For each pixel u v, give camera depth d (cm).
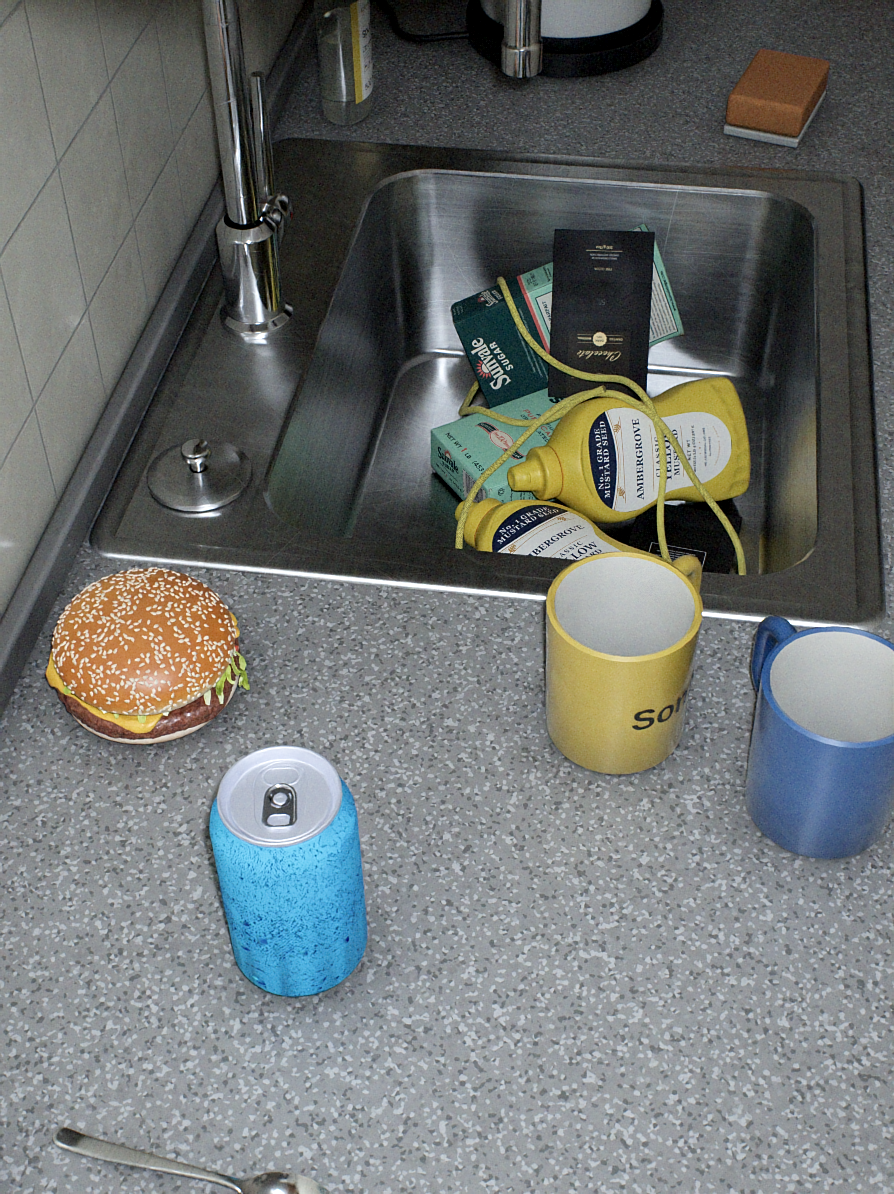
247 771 72.0
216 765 87.2
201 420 108.2
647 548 122.5
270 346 114.0
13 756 87.9
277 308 114.7
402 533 125.4
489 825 84.1
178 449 104.9
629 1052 74.7
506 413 129.0
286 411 108.7
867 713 83.4
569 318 128.5
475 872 82.0
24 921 80.3
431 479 129.9
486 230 133.7
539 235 133.2
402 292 137.0
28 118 88.8
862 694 82.9
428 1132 72.0
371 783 86.2
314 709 90.0
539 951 78.6
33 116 89.5
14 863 82.8
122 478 103.8
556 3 138.7
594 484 119.9
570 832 83.7
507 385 133.6
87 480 100.1
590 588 85.9
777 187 128.2
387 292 135.4
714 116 136.9
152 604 86.9
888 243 122.6
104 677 84.8
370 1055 74.8
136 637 85.5
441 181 131.4
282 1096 73.4
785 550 113.1
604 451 120.0
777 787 79.8
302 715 89.7
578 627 87.5
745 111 132.5
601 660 79.7
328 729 88.9
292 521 110.2
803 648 81.1
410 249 135.0
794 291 129.2
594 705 82.3
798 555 106.3
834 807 78.7
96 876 82.2
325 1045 75.2
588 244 127.3
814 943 78.7
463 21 150.5
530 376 133.3
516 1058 74.5
